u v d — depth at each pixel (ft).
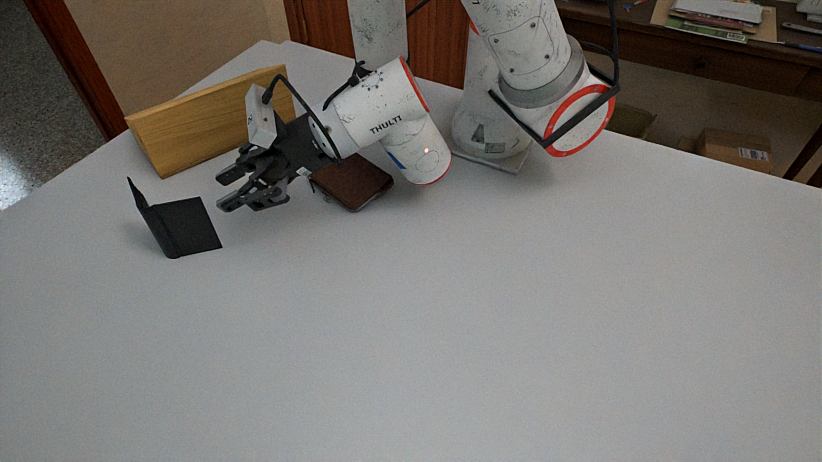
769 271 2.373
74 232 2.594
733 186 2.760
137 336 2.181
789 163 6.160
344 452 1.845
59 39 6.009
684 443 1.855
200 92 2.832
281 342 2.150
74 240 2.557
